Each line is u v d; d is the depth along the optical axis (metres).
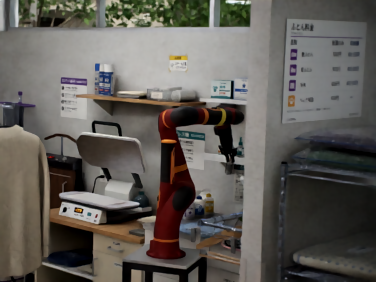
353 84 3.772
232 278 4.596
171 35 5.576
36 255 4.388
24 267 4.332
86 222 5.509
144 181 5.859
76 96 5.940
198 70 5.431
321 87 3.599
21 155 4.272
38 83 6.619
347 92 3.745
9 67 6.871
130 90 5.890
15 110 6.378
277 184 3.459
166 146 4.385
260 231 3.423
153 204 5.813
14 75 6.832
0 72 6.964
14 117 6.389
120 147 5.582
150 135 5.783
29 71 6.688
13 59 6.825
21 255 4.321
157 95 5.446
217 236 3.928
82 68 6.234
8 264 4.306
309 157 3.358
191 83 5.482
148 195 5.841
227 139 4.846
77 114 6.310
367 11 3.792
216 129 4.863
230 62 5.240
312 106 3.568
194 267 4.403
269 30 3.318
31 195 4.333
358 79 3.796
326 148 3.684
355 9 3.723
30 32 6.641
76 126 6.332
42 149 4.380
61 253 5.877
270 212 3.445
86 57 6.193
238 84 5.034
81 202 5.598
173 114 4.461
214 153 5.387
